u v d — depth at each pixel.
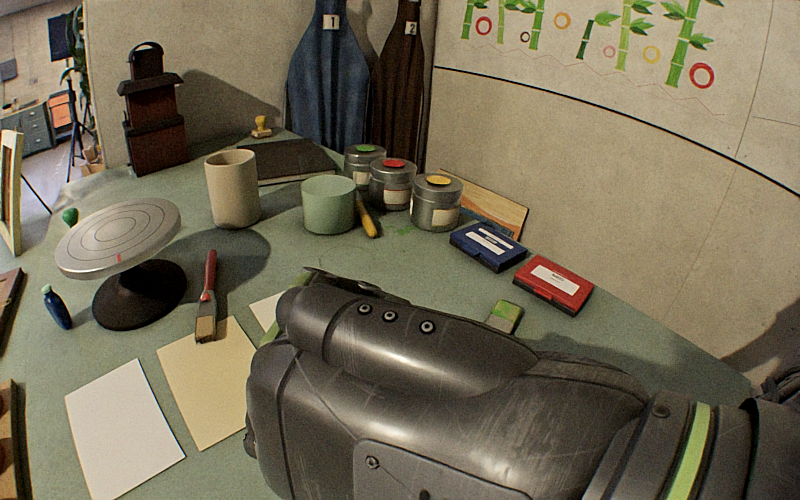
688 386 0.353
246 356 0.356
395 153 1.557
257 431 0.091
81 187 0.690
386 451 0.069
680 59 0.789
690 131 0.854
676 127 0.885
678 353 0.402
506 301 0.476
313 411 0.078
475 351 0.073
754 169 0.732
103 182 0.716
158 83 0.666
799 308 0.701
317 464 0.079
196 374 0.325
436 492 0.062
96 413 0.255
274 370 0.086
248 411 0.094
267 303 0.428
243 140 1.002
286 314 0.090
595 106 1.072
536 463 0.056
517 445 0.059
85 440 0.228
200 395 0.305
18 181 0.460
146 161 0.741
